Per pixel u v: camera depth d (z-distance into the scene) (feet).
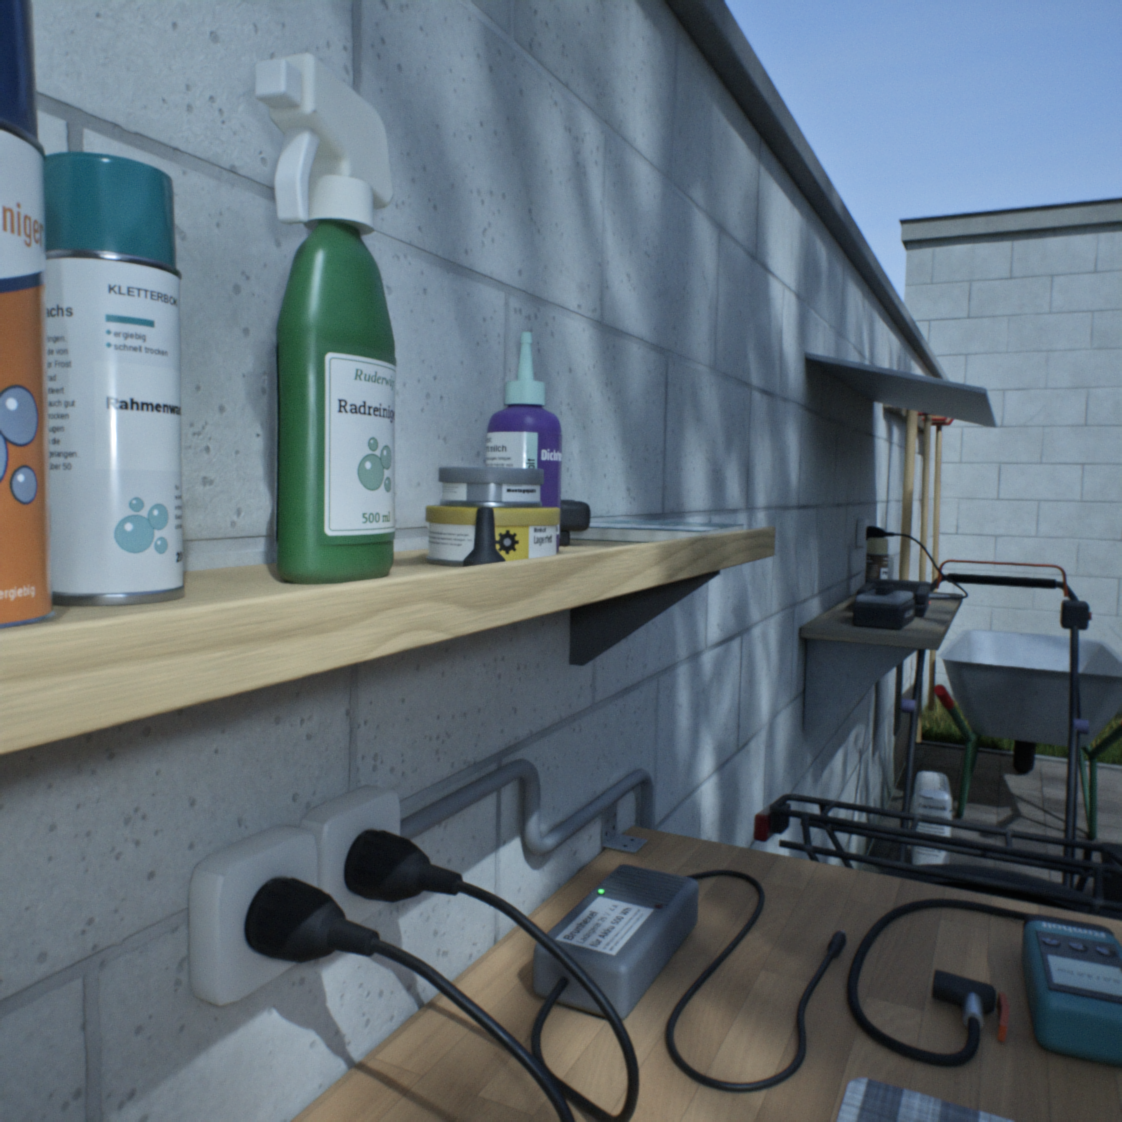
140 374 1.163
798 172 5.406
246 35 1.673
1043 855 3.887
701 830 4.510
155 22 1.501
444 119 2.245
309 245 1.427
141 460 1.171
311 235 1.446
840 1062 2.133
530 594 1.516
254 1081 1.831
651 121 3.447
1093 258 15.966
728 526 2.969
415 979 2.327
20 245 0.912
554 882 3.033
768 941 2.695
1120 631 16.107
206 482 1.644
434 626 1.268
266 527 1.782
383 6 2.016
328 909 1.680
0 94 0.887
